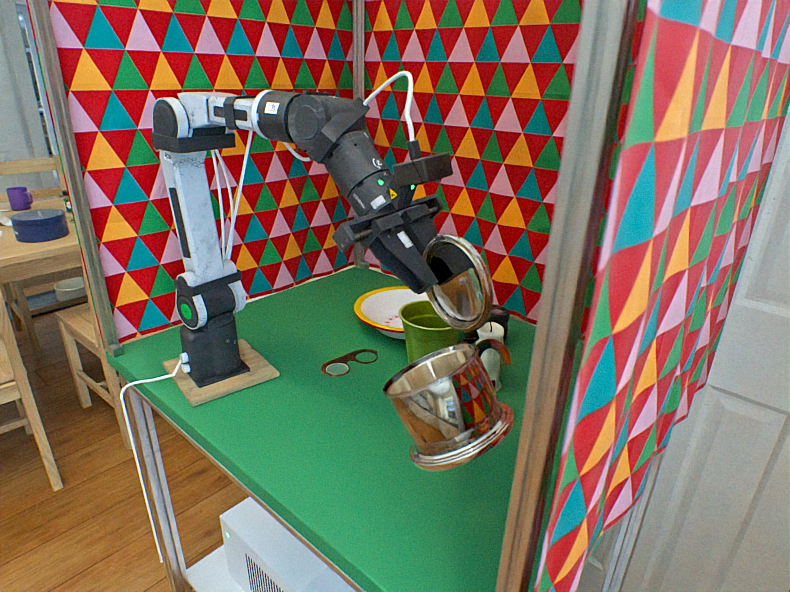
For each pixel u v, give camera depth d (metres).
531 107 0.962
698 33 0.288
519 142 0.997
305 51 1.088
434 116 1.107
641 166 0.292
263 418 0.768
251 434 0.733
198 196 0.762
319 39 1.101
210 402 0.801
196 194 0.758
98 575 1.447
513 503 0.360
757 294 0.903
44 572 1.446
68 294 3.116
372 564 0.542
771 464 0.964
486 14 0.966
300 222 1.213
